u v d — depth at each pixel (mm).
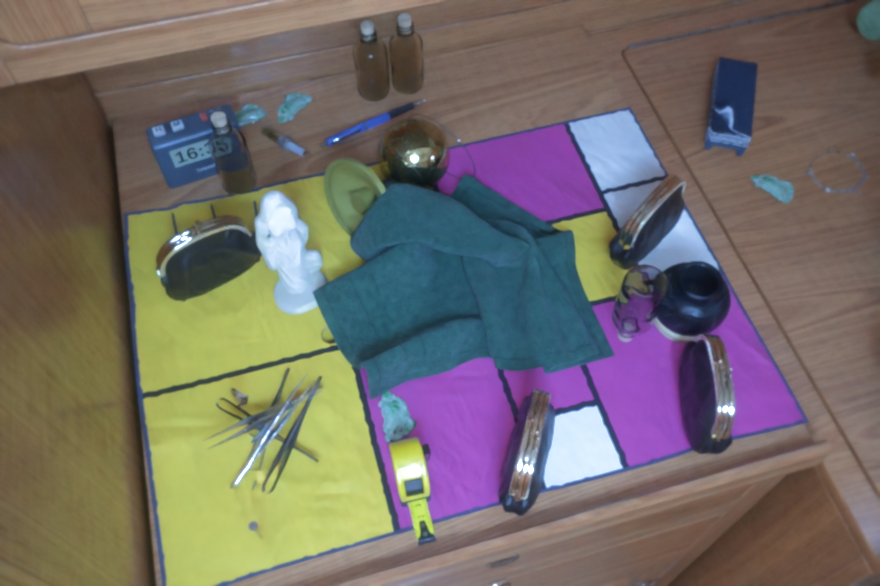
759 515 907
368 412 761
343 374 782
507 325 793
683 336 791
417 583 696
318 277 832
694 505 807
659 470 732
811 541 810
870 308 843
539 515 711
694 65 1034
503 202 884
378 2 541
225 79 965
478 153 930
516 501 671
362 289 795
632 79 1021
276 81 989
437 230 788
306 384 777
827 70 1028
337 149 935
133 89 940
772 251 882
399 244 799
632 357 791
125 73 919
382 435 749
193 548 696
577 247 860
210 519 709
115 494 648
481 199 886
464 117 961
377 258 795
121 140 944
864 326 832
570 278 835
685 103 999
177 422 757
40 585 470
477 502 716
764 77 1022
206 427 754
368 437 748
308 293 822
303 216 883
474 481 726
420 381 778
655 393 771
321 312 786
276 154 932
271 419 741
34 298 574
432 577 693
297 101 964
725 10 1089
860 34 1063
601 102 973
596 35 1064
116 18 497
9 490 460
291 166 922
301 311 816
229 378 781
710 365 703
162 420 758
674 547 979
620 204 890
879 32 1026
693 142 965
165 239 868
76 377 623
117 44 512
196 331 808
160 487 724
